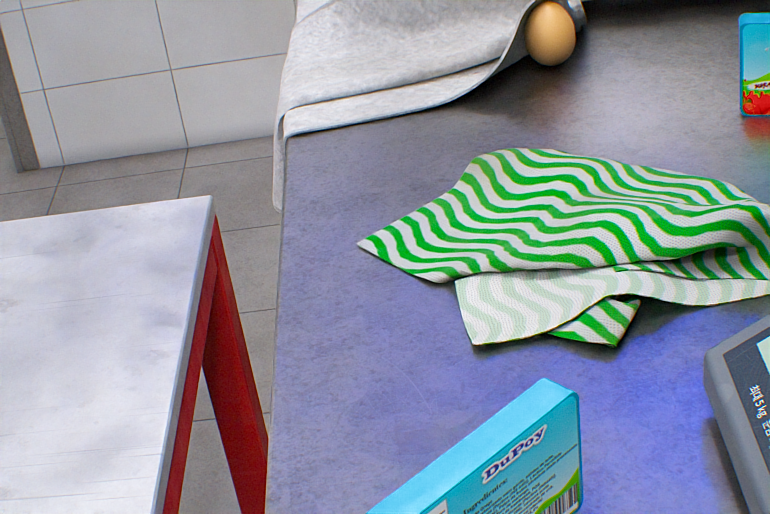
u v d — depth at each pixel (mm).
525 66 1078
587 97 1017
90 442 754
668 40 1087
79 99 2917
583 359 743
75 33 2828
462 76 1072
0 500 720
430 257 850
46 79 2887
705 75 1024
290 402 746
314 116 1042
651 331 756
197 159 2938
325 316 814
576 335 752
